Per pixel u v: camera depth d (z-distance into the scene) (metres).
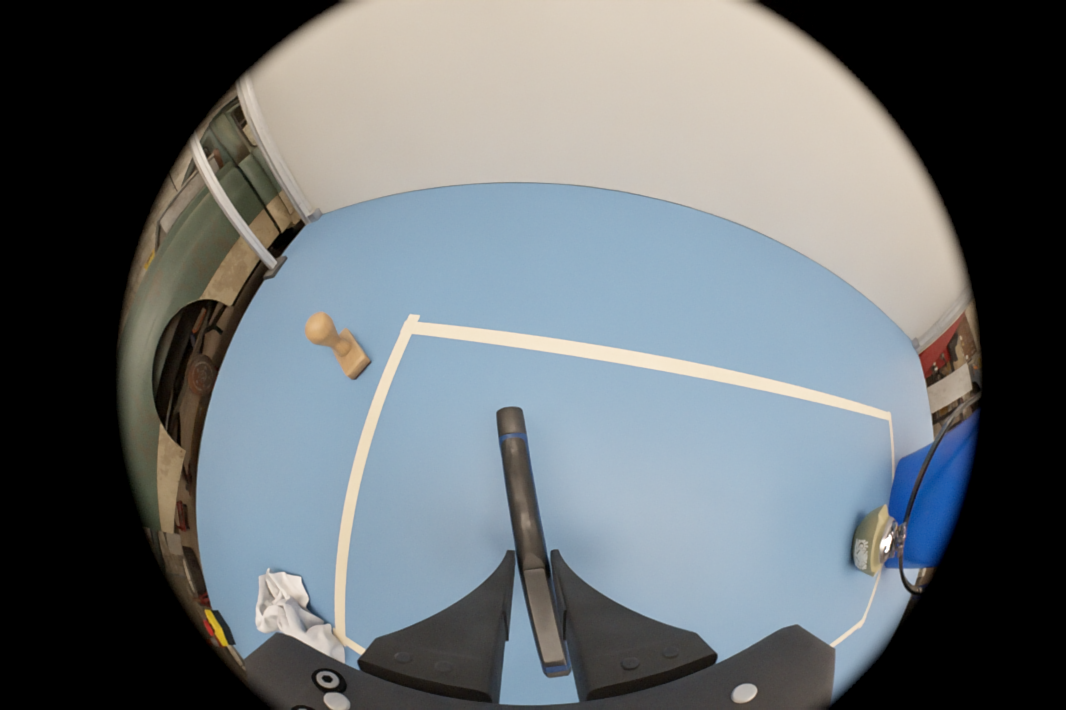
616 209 0.327
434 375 0.234
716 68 0.109
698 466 0.194
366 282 0.292
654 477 0.194
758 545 0.159
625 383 0.225
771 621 0.119
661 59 0.129
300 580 0.141
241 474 0.186
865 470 0.162
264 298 0.320
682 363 0.230
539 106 0.235
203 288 0.466
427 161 0.330
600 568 0.168
